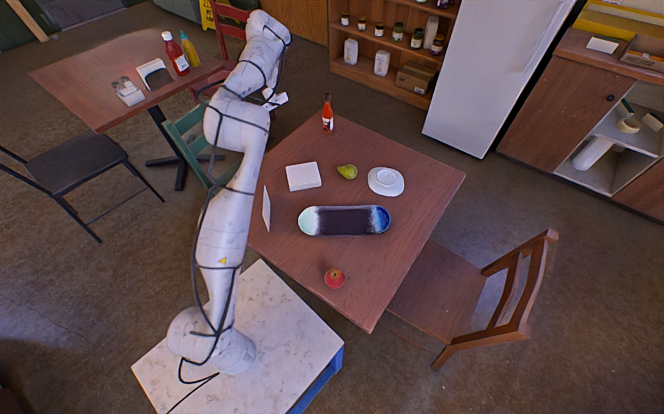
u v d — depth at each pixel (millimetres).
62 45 3257
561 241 1846
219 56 3142
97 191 2053
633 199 1846
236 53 3182
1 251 1777
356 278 908
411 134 2429
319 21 3071
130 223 1901
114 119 1352
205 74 1588
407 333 1520
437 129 2258
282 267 928
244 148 518
